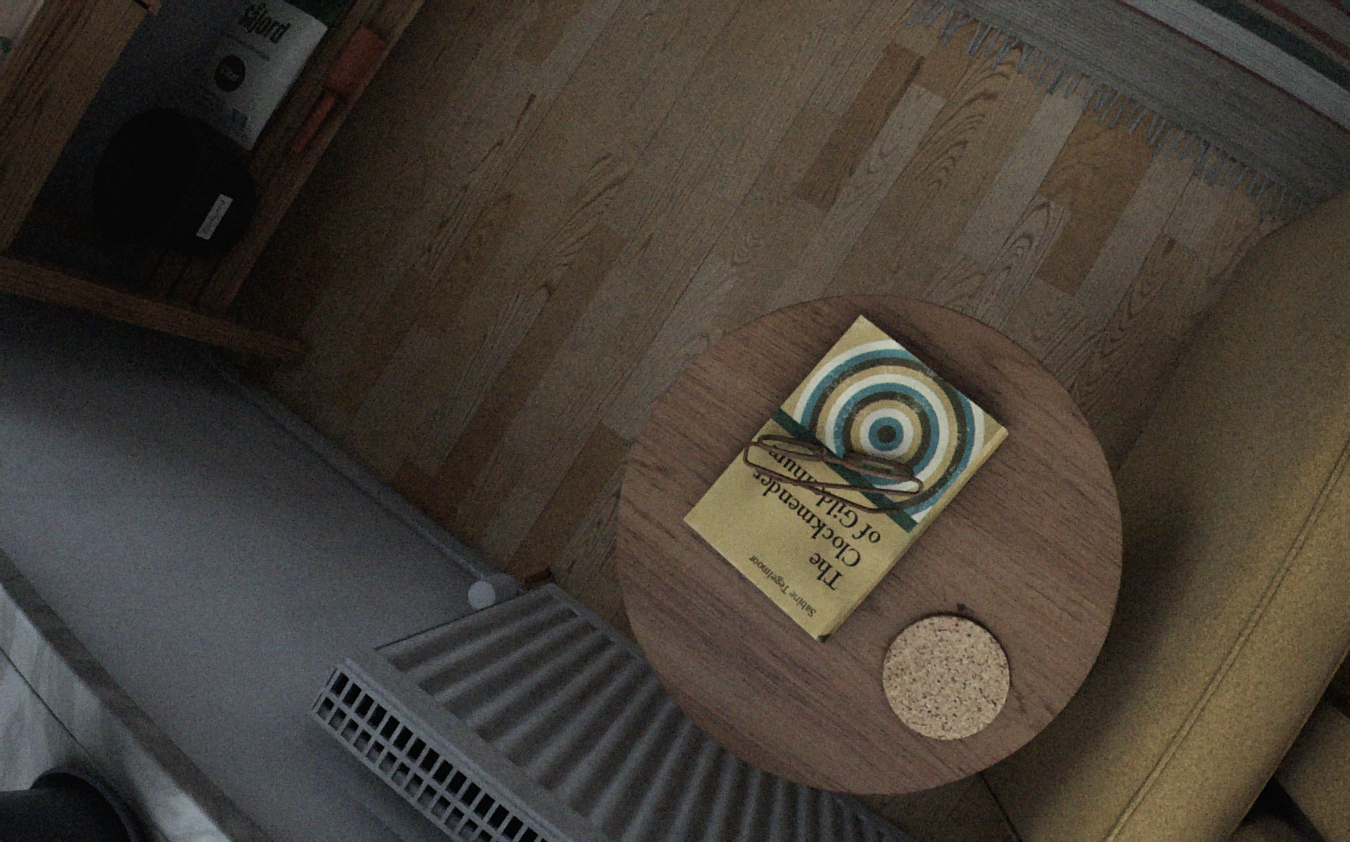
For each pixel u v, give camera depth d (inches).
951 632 22.64
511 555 48.49
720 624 24.25
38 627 18.07
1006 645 22.50
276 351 50.02
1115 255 43.17
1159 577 25.60
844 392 23.02
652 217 49.03
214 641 25.08
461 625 30.37
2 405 29.17
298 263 54.02
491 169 51.70
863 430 22.79
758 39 48.92
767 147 48.02
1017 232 44.44
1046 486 22.76
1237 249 41.74
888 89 46.88
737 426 24.81
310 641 28.93
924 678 22.65
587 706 30.70
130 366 42.42
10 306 38.39
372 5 45.95
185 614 25.37
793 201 47.32
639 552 25.01
